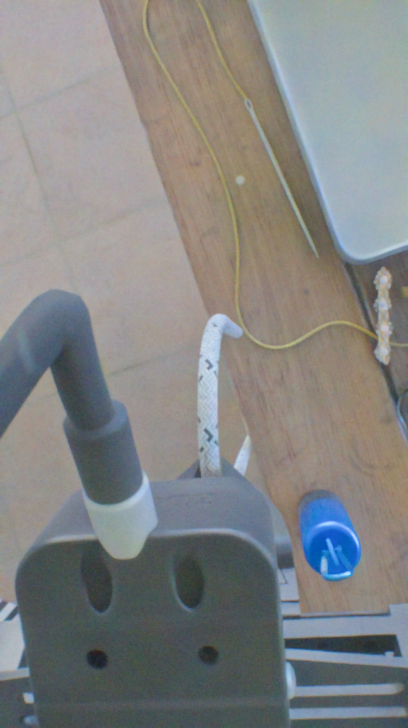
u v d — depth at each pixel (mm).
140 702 100
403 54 453
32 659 101
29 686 168
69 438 82
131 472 87
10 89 1305
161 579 96
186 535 94
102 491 86
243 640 96
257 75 474
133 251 1263
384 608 463
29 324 68
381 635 173
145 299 1260
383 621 176
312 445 470
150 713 101
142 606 97
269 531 103
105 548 95
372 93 457
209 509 102
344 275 465
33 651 100
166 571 95
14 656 181
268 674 97
